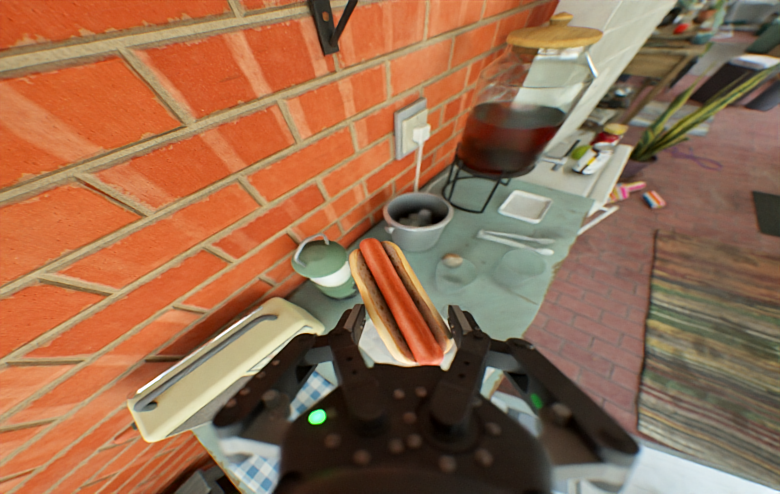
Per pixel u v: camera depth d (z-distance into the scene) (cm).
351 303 50.6
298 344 12.1
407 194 53.2
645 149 176.8
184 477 71.6
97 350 27.7
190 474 73.7
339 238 55.7
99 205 20.2
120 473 45.7
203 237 29.3
